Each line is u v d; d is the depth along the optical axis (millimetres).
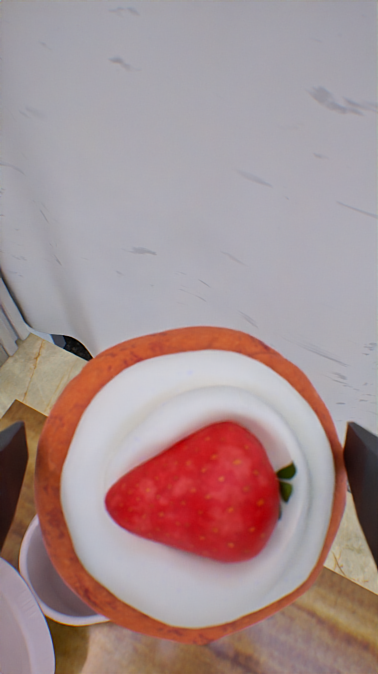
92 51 211
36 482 123
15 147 296
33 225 363
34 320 489
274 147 209
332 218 215
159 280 340
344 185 199
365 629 384
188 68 205
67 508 107
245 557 99
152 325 393
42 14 204
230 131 216
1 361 484
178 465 101
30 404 471
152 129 236
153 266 328
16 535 416
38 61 223
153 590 102
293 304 274
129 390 111
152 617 108
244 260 277
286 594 115
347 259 229
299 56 174
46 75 228
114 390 111
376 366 293
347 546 413
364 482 112
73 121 245
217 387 109
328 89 176
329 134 188
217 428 105
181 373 112
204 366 114
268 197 232
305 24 165
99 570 103
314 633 383
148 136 240
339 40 162
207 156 237
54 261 388
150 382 111
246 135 213
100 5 193
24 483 436
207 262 303
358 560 408
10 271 423
